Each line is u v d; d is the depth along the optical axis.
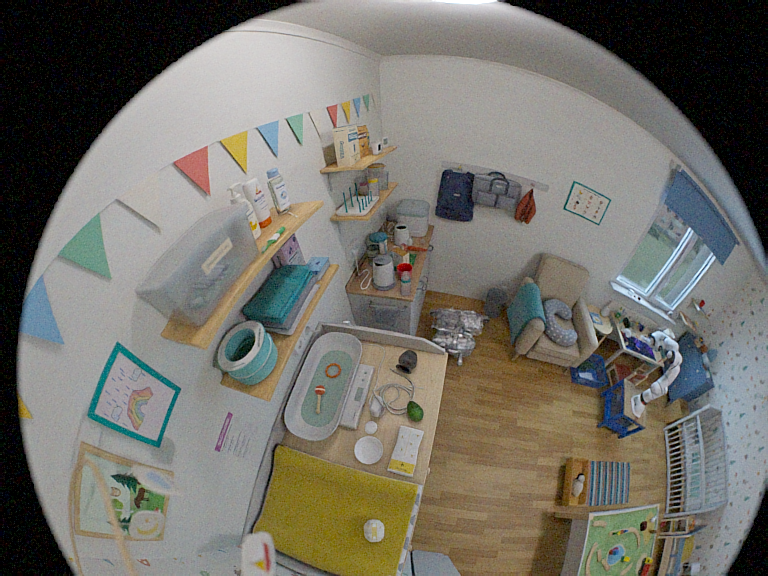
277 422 0.964
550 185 1.214
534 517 1.529
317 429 0.992
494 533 1.503
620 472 1.588
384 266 1.317
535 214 1.504
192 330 0.354
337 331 1.247
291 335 0.682
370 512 0.840
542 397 2.036
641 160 0.551
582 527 1.107
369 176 1.280
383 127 1.130
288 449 0.926
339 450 1.002
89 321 0.152
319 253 1.042
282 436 1.013
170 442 0.416
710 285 0.830
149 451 0.339
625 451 1.687
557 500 1.573
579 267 1.647
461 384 2.122
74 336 0.117
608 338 2.378
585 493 1.447
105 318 0.194
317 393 1.039
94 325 0.167
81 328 0.133
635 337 1.762
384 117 1.046
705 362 1.199
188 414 0.487
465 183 1.409
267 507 0.829
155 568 0.219
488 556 1.411
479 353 2.272
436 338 2.142
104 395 0.206
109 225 0.127
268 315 0.607
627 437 1.755
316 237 0.968
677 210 0.608
